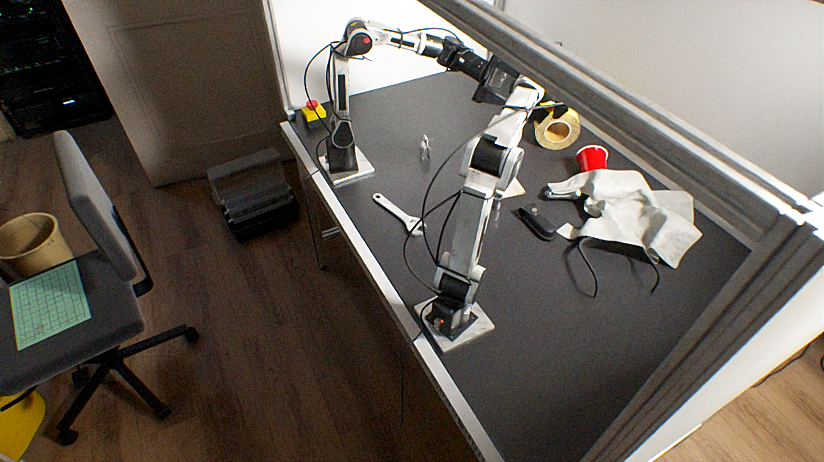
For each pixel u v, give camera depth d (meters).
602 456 0.581
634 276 1.183
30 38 2.684
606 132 0.391
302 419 1.781
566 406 0.949
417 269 1.194
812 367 1.938
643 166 1.476
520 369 1.005
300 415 1.791
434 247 1.246
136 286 1.705
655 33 1.282
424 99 1.758
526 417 0.933
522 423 0.925
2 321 1.506
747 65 1.098
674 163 0.349
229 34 2.249
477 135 0.807
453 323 1.019
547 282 1.168
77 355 1.440
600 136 1.593
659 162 0.354
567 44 1.581
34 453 1.673
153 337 1.899
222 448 1.702
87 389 1.737
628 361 1.019
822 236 0.272
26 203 2.595
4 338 1.463
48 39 2.730
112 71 2.183
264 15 1.414
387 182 1.426
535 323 1.086
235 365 1.932
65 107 3.015
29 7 2.589
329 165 1.428
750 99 1.119
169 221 2.506
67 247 2.213
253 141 2.696
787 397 1.847
